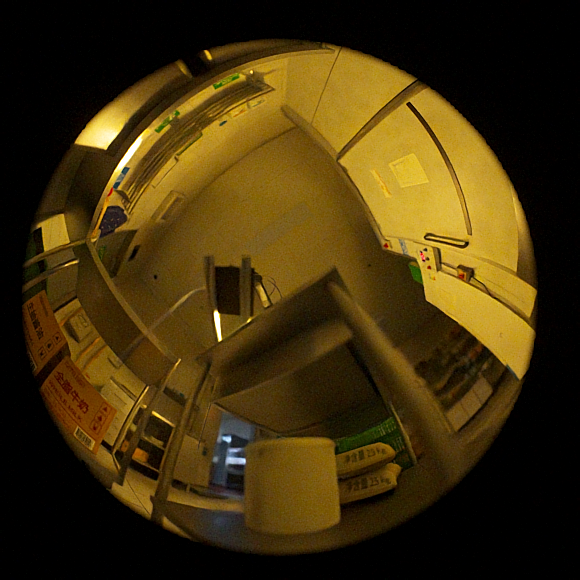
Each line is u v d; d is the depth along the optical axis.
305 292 0.482
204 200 2.058
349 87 0.287
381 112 0.354
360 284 2.666
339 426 0.672
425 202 0.639
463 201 0.322
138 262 2.128
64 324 0.653
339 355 0.414
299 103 0.757
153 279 2.571
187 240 2.313
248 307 0.548
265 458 0.237
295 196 2.087
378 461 0.246
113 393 0.784
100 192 0.269
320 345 0.425
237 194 2.055
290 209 2.133
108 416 0.207
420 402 0.097
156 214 1.495
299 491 0.148
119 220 0.953
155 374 0.591
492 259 0.275
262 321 0.523
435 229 0.699
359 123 0.594
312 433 0.696
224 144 1.238
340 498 0.193
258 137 1.449
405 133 0.344
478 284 0.501
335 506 0.107
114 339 0.512
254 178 1.956
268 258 2.483
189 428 1.689
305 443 0.262
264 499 0.135
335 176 1.924
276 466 0.212
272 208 2.164
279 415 0.565
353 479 0.264
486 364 0.866
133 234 1.456
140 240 1.696
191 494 0.531
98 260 0.366
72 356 0.640
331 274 0.460
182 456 0.928
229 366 0.615
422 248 0.975
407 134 0.339
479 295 0.524
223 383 0.568
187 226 2.215
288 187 2.027
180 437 0.286
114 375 1.184
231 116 0.699
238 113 0.692
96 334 1.180
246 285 0.514
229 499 0.767
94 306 0.433
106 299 0.418
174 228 2.208
